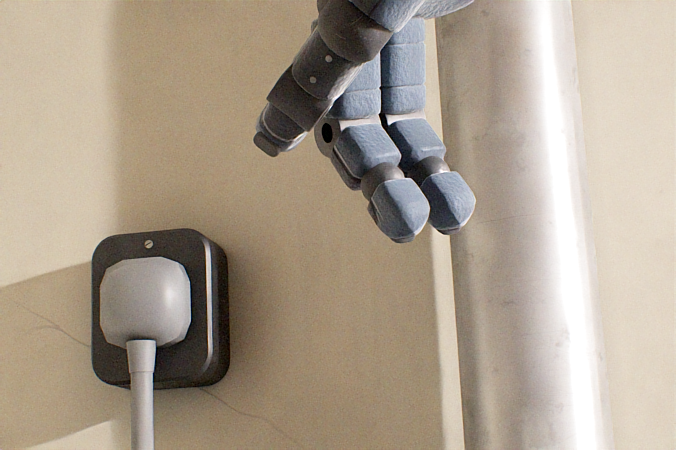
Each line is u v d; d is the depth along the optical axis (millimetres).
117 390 982
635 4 968
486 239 852
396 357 943
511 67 873
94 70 1050
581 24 973
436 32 924
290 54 1017
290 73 391
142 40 1047
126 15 1055
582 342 831
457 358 934
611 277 925
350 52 378
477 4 891
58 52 1060
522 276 837
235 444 953
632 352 909
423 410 930
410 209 393
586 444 813
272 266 979
